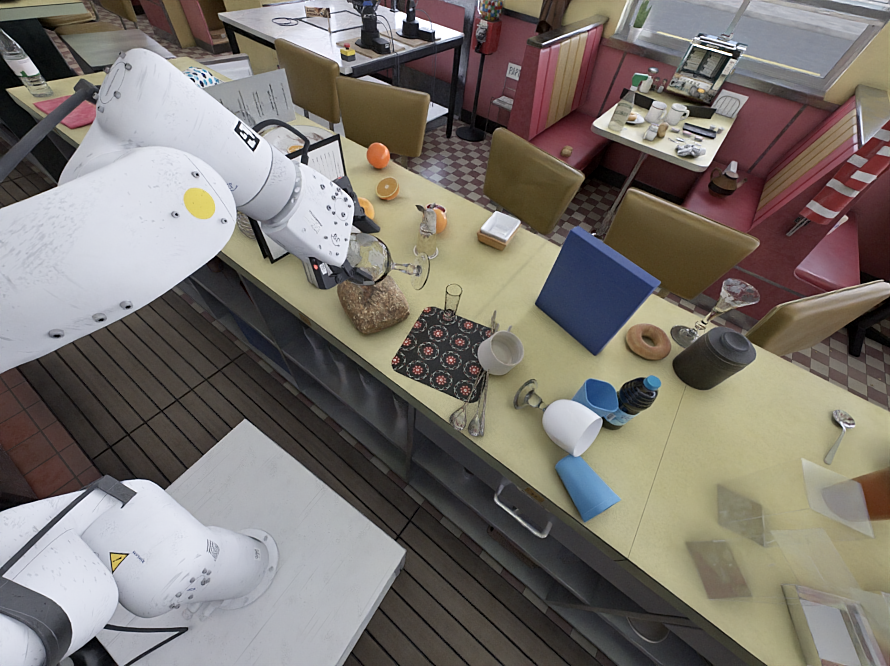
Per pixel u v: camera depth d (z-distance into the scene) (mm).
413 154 1698
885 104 1850
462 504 1348
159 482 1405
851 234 2178
